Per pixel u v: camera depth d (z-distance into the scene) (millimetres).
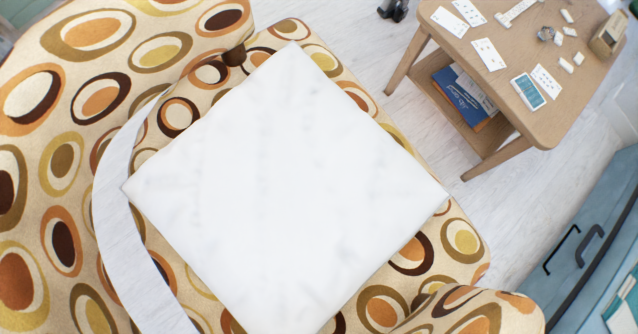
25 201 295
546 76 667
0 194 257
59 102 333
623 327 507
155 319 859
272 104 460
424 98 1096
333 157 446
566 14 730
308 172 440
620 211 739
